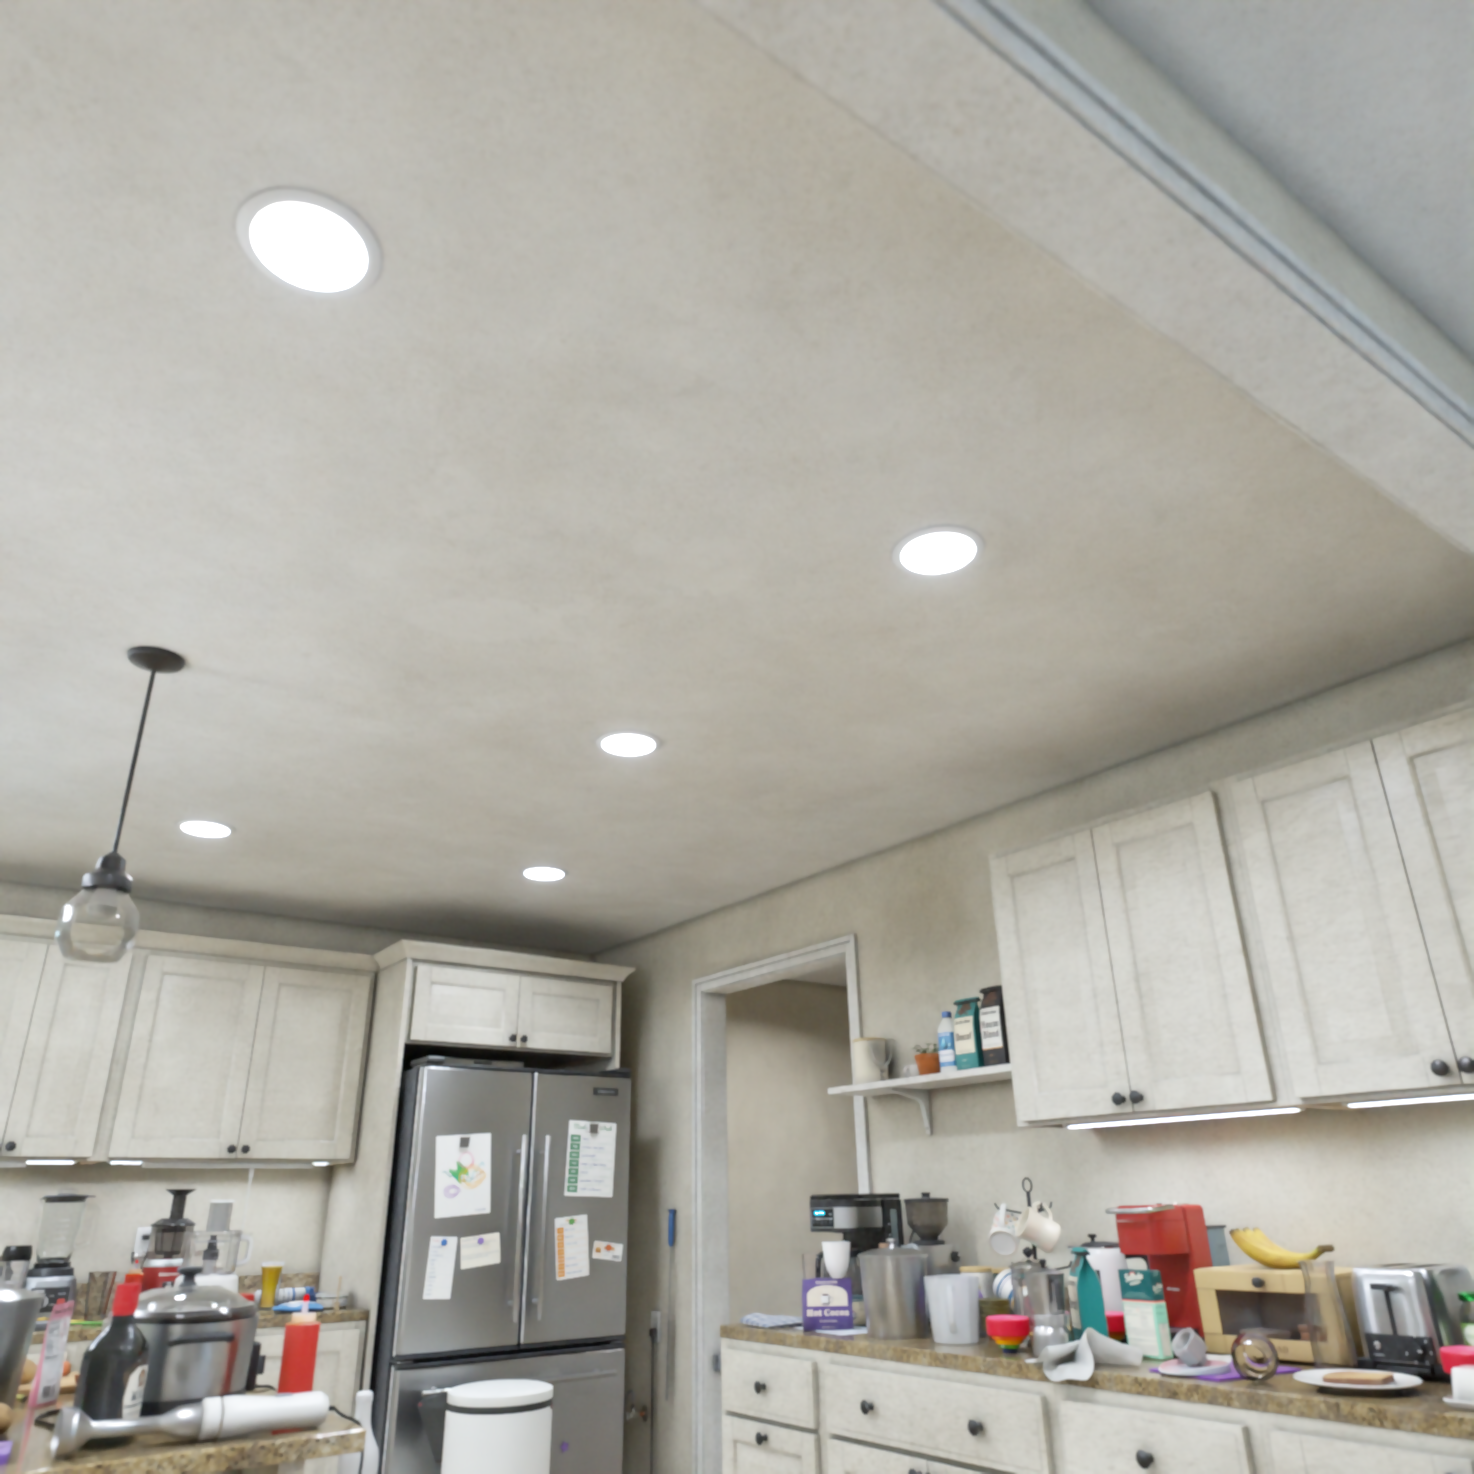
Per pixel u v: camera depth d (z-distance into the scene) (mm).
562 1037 4717
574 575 2261
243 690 2734
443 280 1537
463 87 1273
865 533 2137
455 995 4498
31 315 1585
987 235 1481
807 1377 2883
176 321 1600
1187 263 1224
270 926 4788
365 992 4611
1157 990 2679
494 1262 4058
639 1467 4432
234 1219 4343
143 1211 4174
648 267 1522
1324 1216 2566
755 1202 5774
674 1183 4669
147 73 1251
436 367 1696
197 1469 1643
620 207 1430
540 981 4742
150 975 4157
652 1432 4391
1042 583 2321
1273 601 2408
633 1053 5162
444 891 4494
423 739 3037
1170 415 1829
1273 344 1343
